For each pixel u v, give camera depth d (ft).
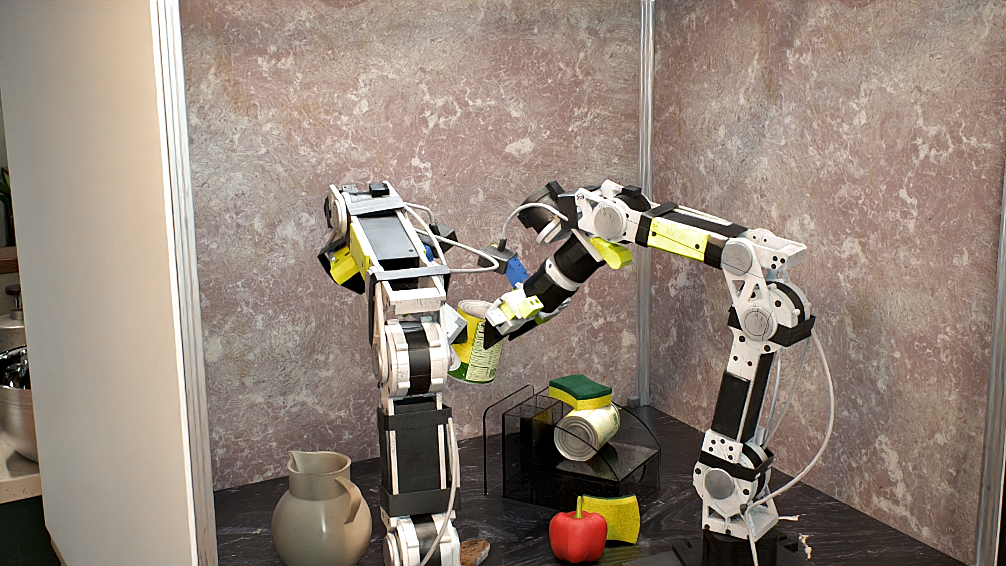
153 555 4.828
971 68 6.032
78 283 5.385
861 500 7.030
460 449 7.959
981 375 6.212
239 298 7.245
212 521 4.348
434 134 7.598
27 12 5.587
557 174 8.043
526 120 7.864
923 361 6.518
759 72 7.298
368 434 7.797
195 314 4.175
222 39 6.907
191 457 4.267
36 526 7.336
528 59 7.786
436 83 7.538
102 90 4.583
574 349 8.370
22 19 5.706
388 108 7.430
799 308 5.575
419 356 4.986
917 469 6.647
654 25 8.075
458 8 7.506
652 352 8.552
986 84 5.970
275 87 7.096
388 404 5.083
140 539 4.986
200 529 4.334
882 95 6.527
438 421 5.151
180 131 4.035
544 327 8.228
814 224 7.071
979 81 6.002
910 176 6.437
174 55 3.981
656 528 6.875
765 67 7.250
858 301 6.858
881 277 6.693
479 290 7.953
